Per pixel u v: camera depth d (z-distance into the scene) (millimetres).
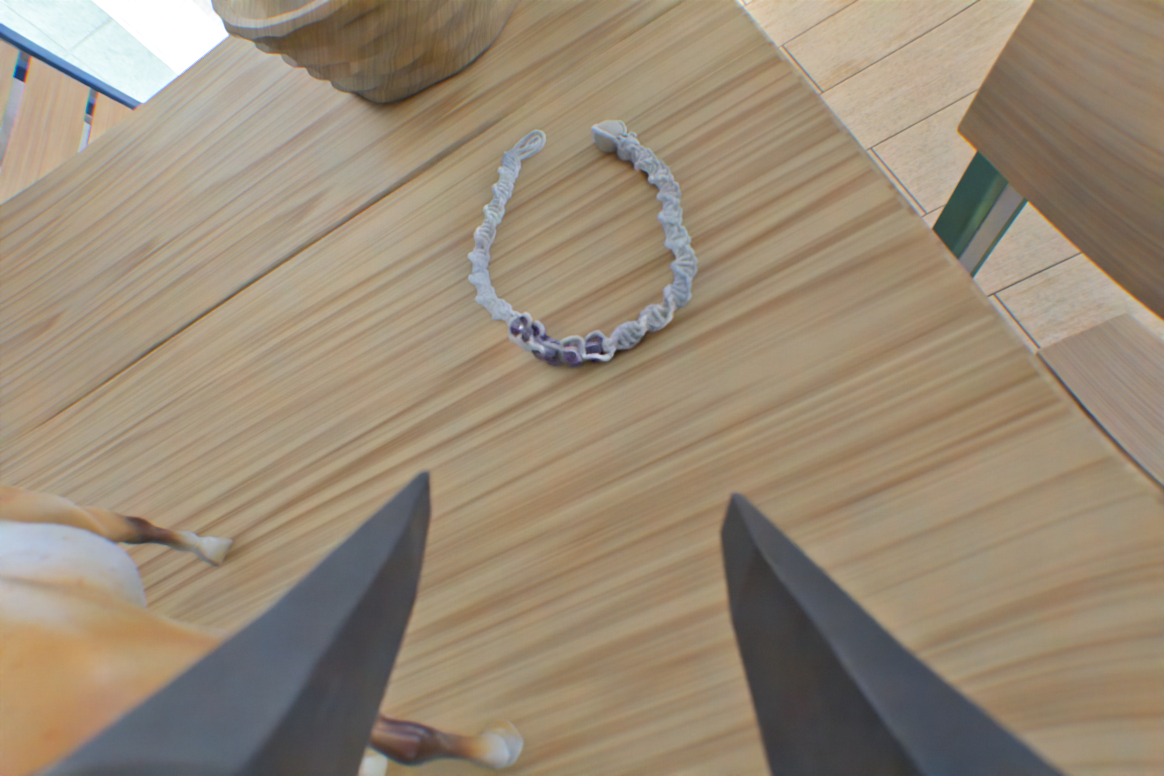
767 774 149
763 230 209
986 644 140
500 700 185
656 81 259
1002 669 138
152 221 424
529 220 260
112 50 1967
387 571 89
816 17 1231
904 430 166
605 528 192
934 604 148
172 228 406
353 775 88
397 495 102
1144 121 229
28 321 448
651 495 189
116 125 534
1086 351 407
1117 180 238
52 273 465
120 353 370
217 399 307
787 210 208
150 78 2046
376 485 240
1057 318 834
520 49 311
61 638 101
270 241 344
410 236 291
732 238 213
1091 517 141
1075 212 253
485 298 241
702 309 207
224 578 256
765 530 102
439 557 214
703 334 203
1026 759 66
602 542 190
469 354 246
